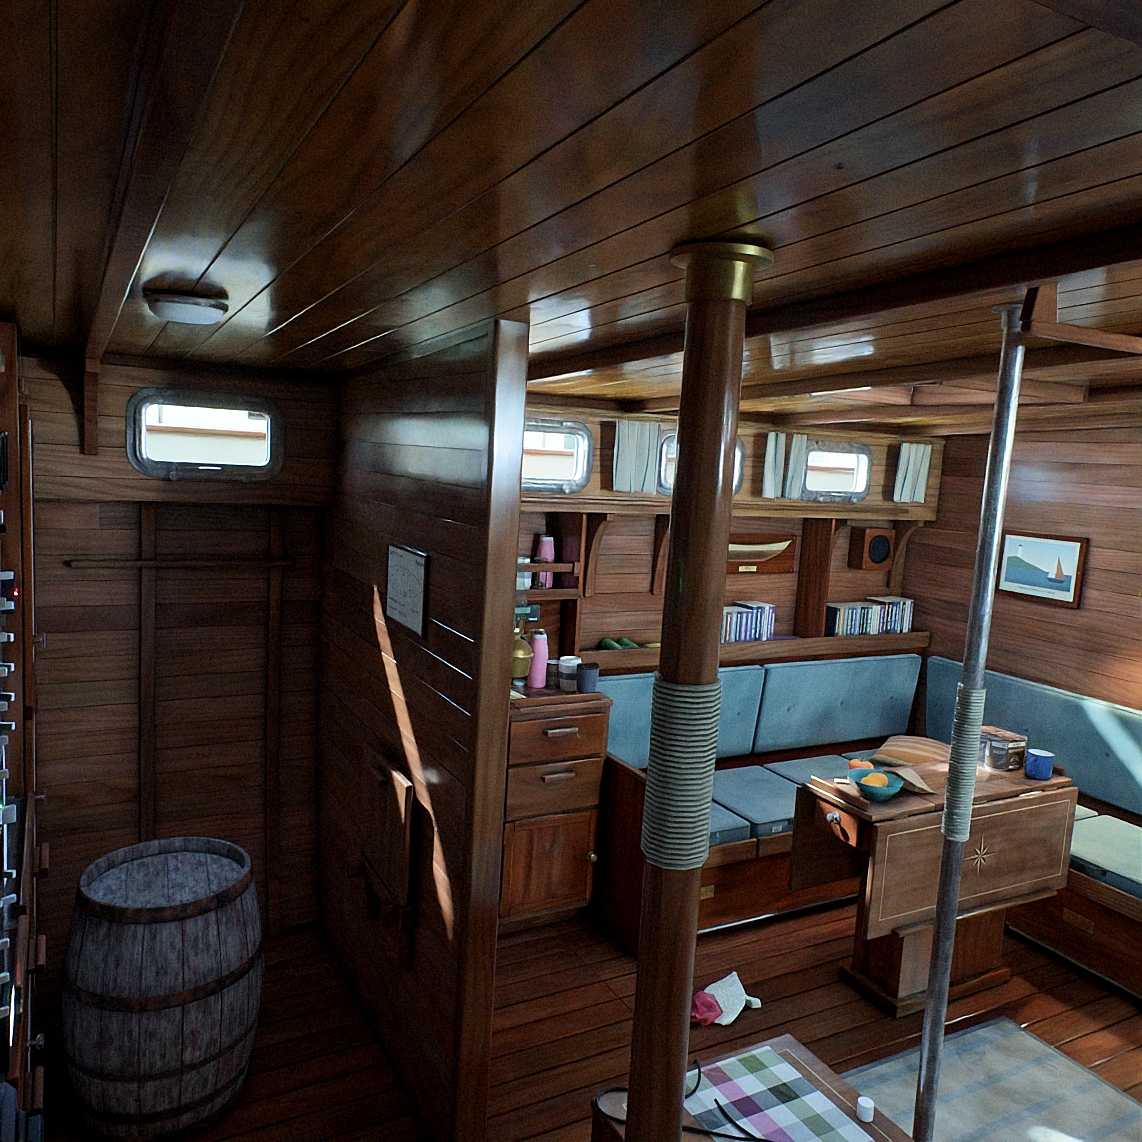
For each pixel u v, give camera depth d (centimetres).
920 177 104.6
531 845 336.0
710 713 143.0
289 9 72.9
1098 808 396.8
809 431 405.2
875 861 283.3
